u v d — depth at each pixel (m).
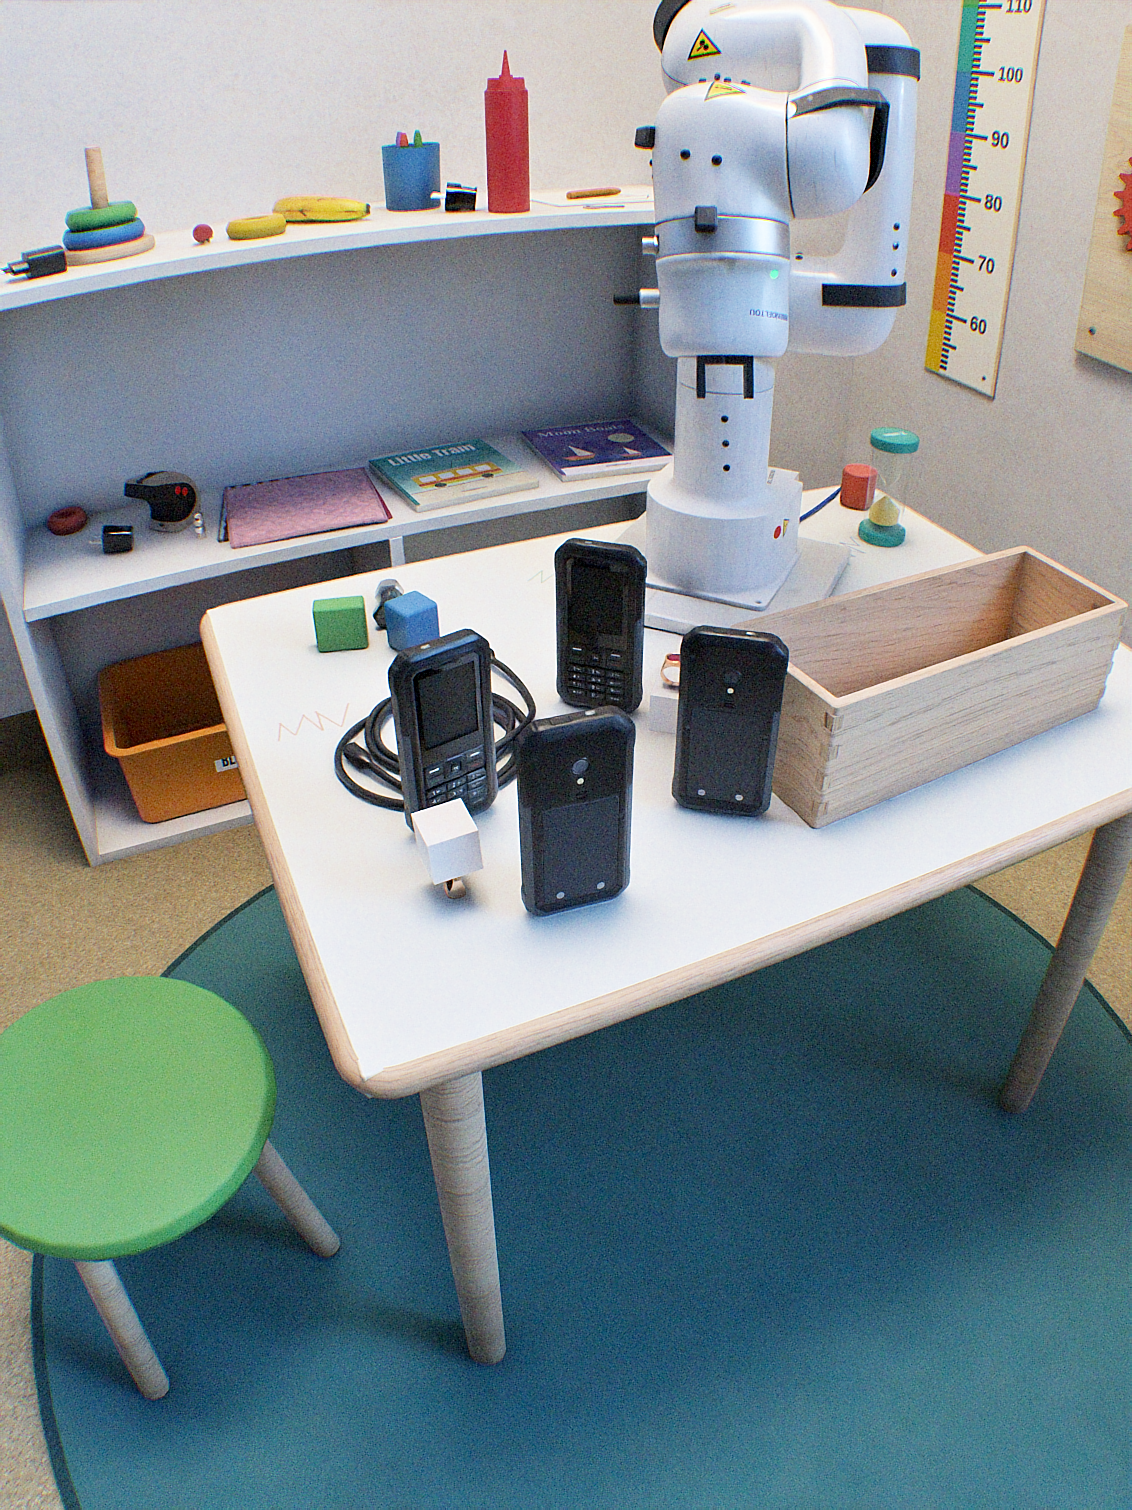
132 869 1.390
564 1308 0.902
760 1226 0.971
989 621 0.820
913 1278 0.915
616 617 0.724
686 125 0.512
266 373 1.406
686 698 0.631
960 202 1.462
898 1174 1.013
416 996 0.556
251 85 1.185
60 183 1.151
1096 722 0.767
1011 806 0.685
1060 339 1.384
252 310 1.346
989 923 1.304
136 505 1.420
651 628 0.874
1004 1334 0.859
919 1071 1.119
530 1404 0.824
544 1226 0.974
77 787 1.332
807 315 0.751
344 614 0.825
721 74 0.546
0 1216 0.648
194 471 1.437
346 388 1.470
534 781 0.541
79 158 1.144
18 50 1.043
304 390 1.444
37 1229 0.643
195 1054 0.779
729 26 0.531
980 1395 0.812
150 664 1.547
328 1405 0.815
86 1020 0.800
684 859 0.645
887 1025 1.175
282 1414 0.805
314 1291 0.908
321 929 0.595
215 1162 0.701
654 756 0.730
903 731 0.657
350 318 1.414
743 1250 0.950
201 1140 0.715
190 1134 0.719
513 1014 0.547
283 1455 0.774
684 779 0.666
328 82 1.224
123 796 1.492
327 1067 1.127
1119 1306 0.869
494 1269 0.763
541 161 1.410
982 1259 0.926
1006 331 1.477
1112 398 1.331
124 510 1.407
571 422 1.658
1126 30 1.084
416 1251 0.948
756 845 0.655
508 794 0.696
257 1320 0.879
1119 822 0.826
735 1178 1.017
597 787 0.557
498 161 1.155
